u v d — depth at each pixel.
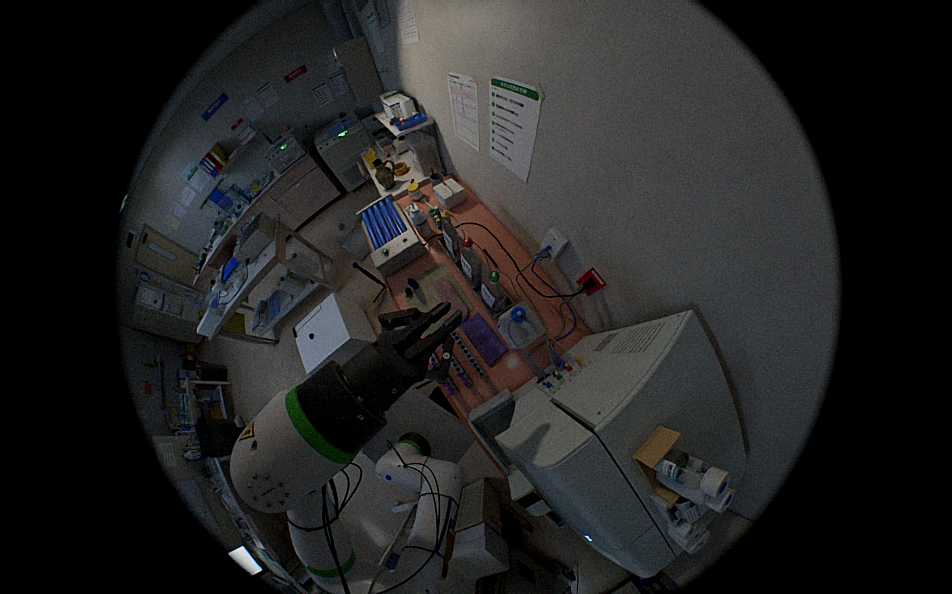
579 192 0.402
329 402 0.127
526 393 0.526
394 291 0.812
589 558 0.610
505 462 0.496
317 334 1.144
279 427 0.092
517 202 0.674
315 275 1.387
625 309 0.467
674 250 0.255
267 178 1.315
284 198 1.581
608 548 0.109
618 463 0.164
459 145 0.751
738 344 0.164
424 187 1.021
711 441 0.136
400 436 0.672
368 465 1.154
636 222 0.308
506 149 0.522
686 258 0.237
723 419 0.144
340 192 2.152
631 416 0.186
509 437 0.321
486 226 0.897
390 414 0.708
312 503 0.127
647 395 0.193
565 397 0.341
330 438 0.113
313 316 1.193
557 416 0.291
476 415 0.526
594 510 0.140
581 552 0.674
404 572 0.115
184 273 1.026
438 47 0.352
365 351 0.186
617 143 0.241
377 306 1.648
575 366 0.464
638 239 0.325
